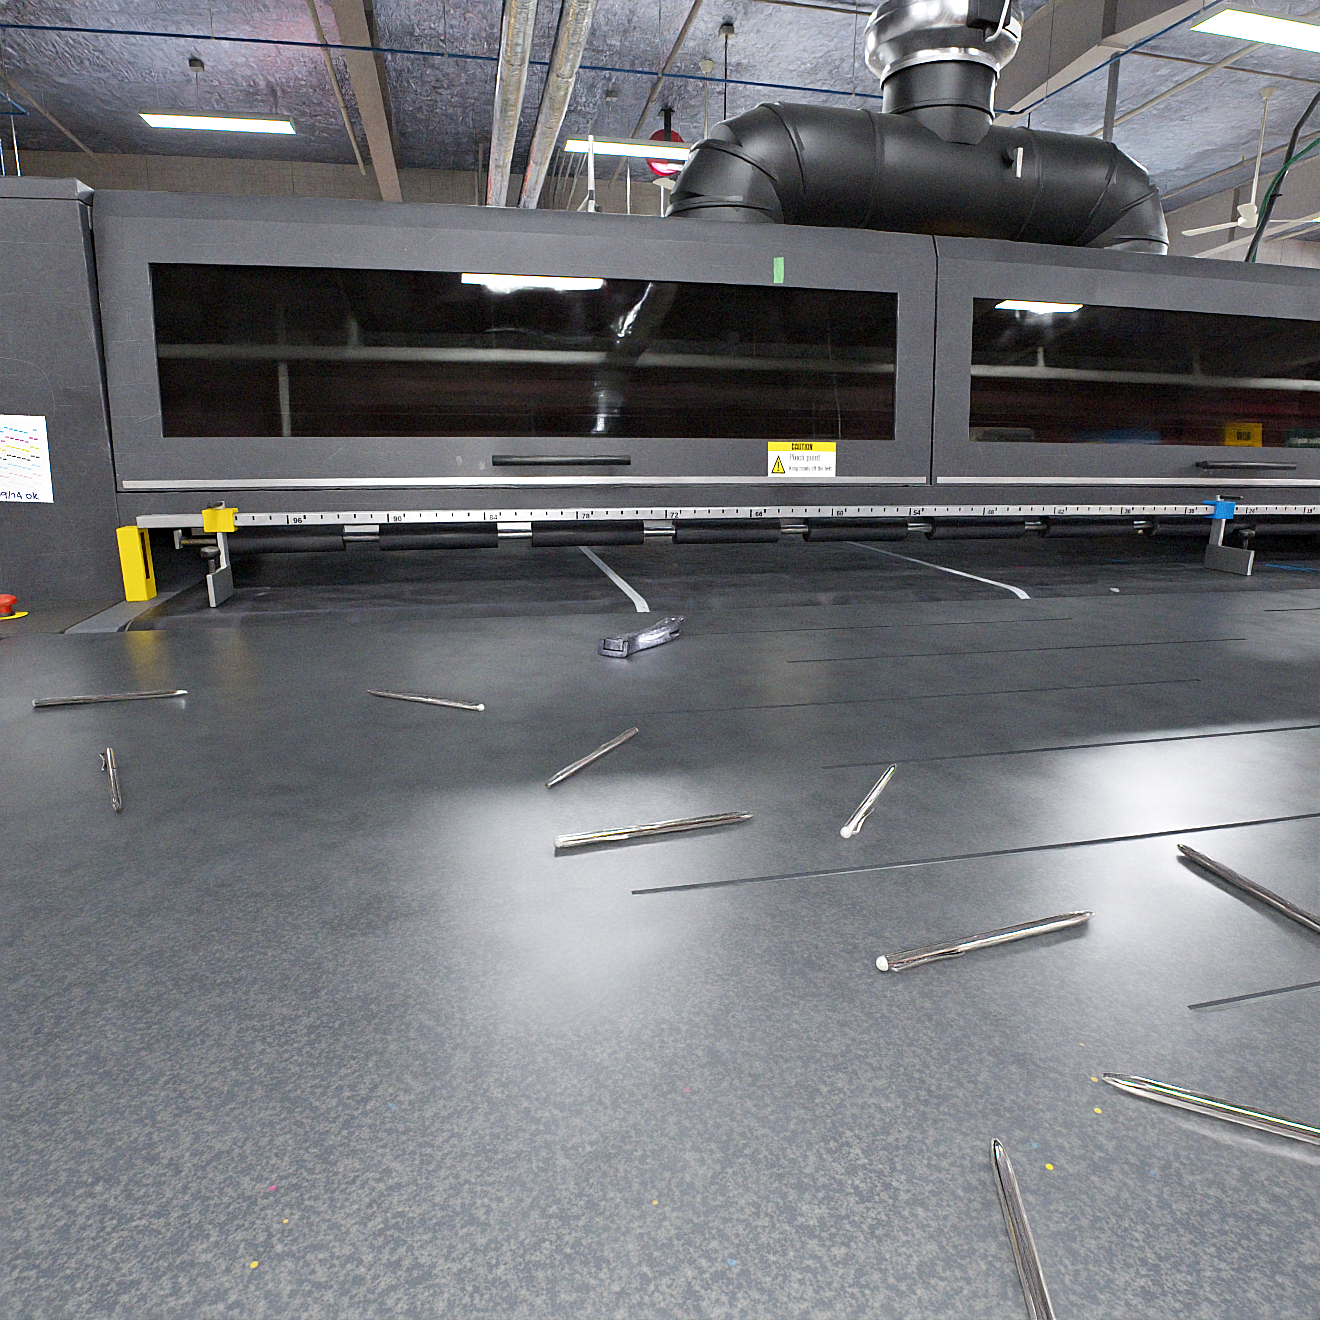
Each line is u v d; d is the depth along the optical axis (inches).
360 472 55.09
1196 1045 14.16
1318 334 98.77
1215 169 377.02
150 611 48.76
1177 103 312.15
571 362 86.56
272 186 368.34
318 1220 10.88
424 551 74.54
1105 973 16.15
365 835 21.63
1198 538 90.69
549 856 20.66
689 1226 10.88
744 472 60.52
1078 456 66.01
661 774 25.74
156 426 52.11
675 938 17.31
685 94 309.75
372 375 82.46
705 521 61.90
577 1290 10.02
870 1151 12.07
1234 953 16.75
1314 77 288.29
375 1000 15.28
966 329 62.41
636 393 88.71
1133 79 294.29
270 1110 12.69
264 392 81.20
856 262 59.87
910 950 16.42
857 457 62.14
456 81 297.60
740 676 36.34
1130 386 99.43
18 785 24.37
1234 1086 13.22
